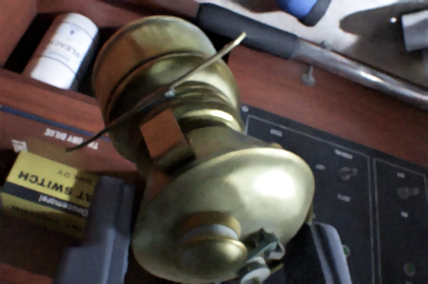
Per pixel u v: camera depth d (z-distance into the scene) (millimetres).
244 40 451
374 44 515
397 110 511
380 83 474
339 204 404
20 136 380
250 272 98
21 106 360
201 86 130
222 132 111
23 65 564
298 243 125
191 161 97
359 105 493
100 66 149
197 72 133
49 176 399
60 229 428
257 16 512
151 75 129
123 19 535
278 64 486
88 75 615
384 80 473
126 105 132
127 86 130
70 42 508
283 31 452
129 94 130
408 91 479
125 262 93
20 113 383
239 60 469
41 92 372
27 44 553
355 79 474
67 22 522
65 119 366
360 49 526
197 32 154
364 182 429
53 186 396
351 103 490
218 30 444
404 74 546
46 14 548
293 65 493
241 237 103
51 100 371
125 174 406
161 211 96
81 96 386
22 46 537
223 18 436
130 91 130
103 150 387
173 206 95
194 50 136
